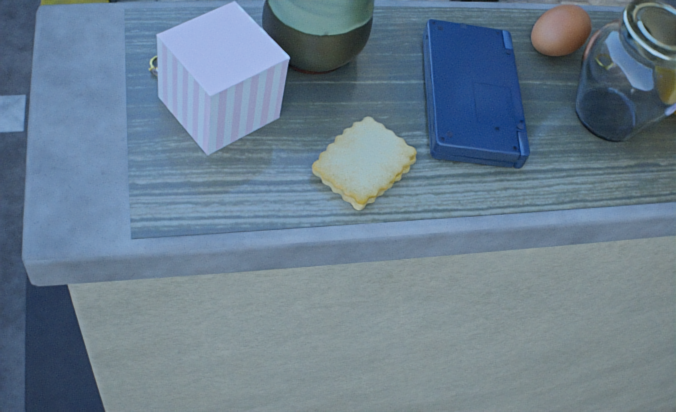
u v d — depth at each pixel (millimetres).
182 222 520
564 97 648
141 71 585
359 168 555
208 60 515
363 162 559
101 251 499
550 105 640
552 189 591
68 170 527
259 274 600
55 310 1274
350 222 543
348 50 582
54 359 1228
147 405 813
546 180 595
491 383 968
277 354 750
